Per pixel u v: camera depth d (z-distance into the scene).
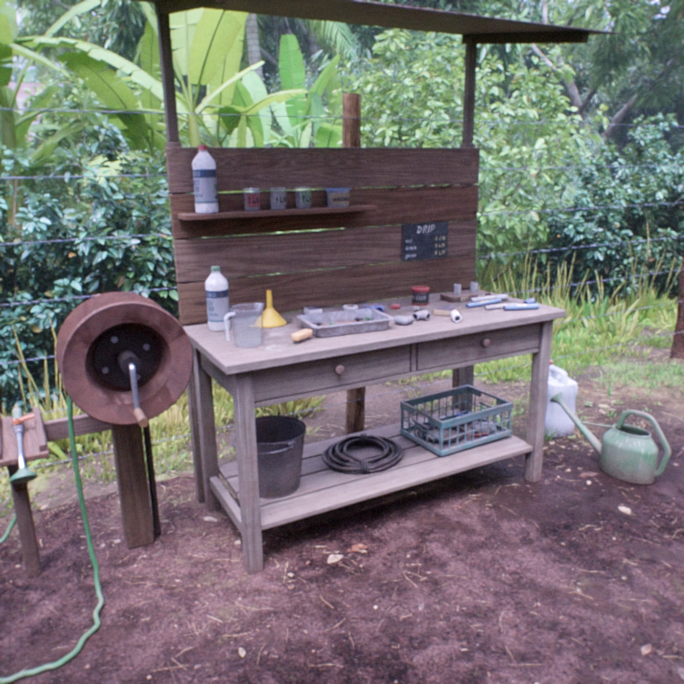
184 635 1.925
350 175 2.645
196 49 6.821
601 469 2.924
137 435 2.279
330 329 2.252
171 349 2.043
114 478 2.972
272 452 2.266
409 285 2.922
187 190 2.340
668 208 6.570
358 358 2.231
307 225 2.605
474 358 2.496
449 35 17.829
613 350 4.871
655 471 2.773
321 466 2.621
